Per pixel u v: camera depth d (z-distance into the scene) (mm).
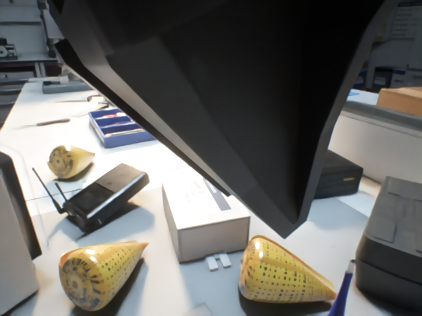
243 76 54
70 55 82
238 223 302
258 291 231
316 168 73
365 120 465
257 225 360
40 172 497
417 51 4121
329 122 63
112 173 404
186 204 321
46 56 2781
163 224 361
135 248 283
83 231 336
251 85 56
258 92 58
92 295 229
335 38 52
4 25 2835
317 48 56
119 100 90
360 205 405
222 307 253
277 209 73
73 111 876
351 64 51
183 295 264
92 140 644
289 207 82
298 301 241
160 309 251
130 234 343
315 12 56
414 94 586
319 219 372
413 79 4236
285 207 82
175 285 274
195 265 298
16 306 253
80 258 232
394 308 252
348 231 349
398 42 4927
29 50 3004
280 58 58
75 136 668
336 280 281
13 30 2882
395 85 4800
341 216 378
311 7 56
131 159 549
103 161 540
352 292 268
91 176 484
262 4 50
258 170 69
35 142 631
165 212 374
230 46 50
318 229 353
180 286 273
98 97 1062
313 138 67
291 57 59
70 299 244
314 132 66
